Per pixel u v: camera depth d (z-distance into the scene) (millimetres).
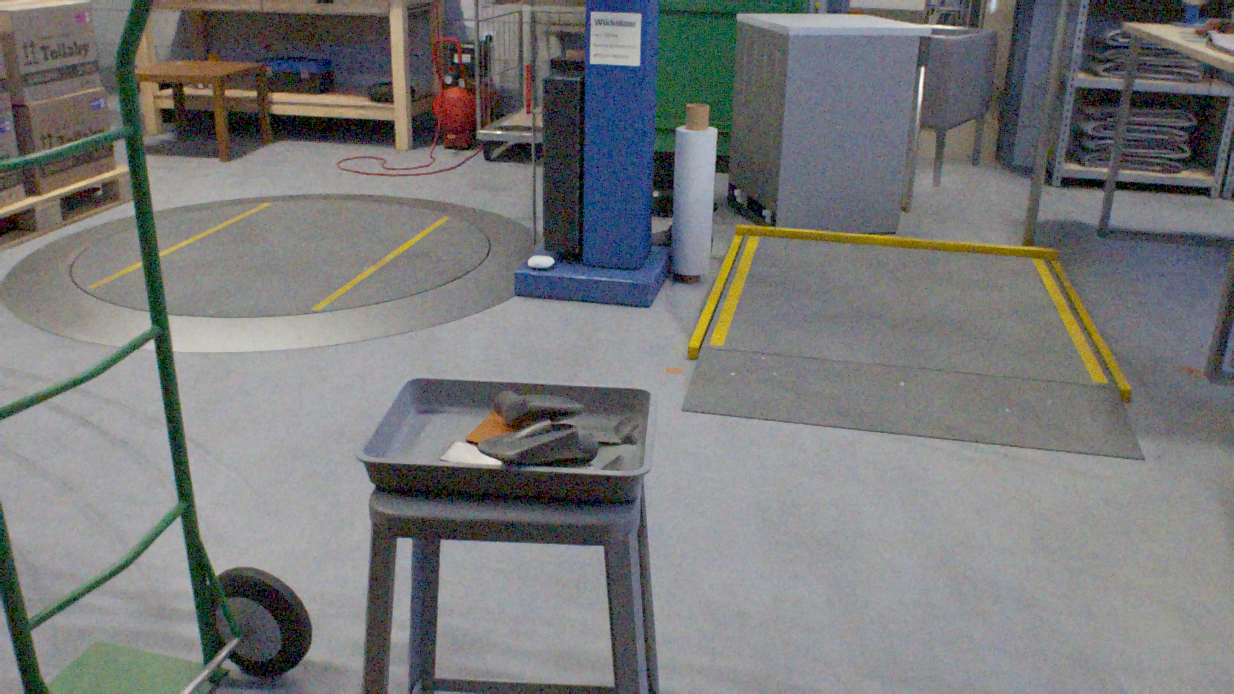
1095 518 2351
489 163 5655
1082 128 5461
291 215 4485
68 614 1947
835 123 4209
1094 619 2001
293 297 3520
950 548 2228
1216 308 3709
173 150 5837
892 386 2936
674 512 2345
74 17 4374
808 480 2493
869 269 3890
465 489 1084
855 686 1814
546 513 1059
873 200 4365
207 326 3279
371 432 1127
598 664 1857
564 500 1084
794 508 2371
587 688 1478
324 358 3119
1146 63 5199
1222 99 5571
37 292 3561
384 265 3863
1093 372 3019
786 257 4007
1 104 4016
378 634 1098
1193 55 3356
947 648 1915
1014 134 5852
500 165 5614
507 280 3786
